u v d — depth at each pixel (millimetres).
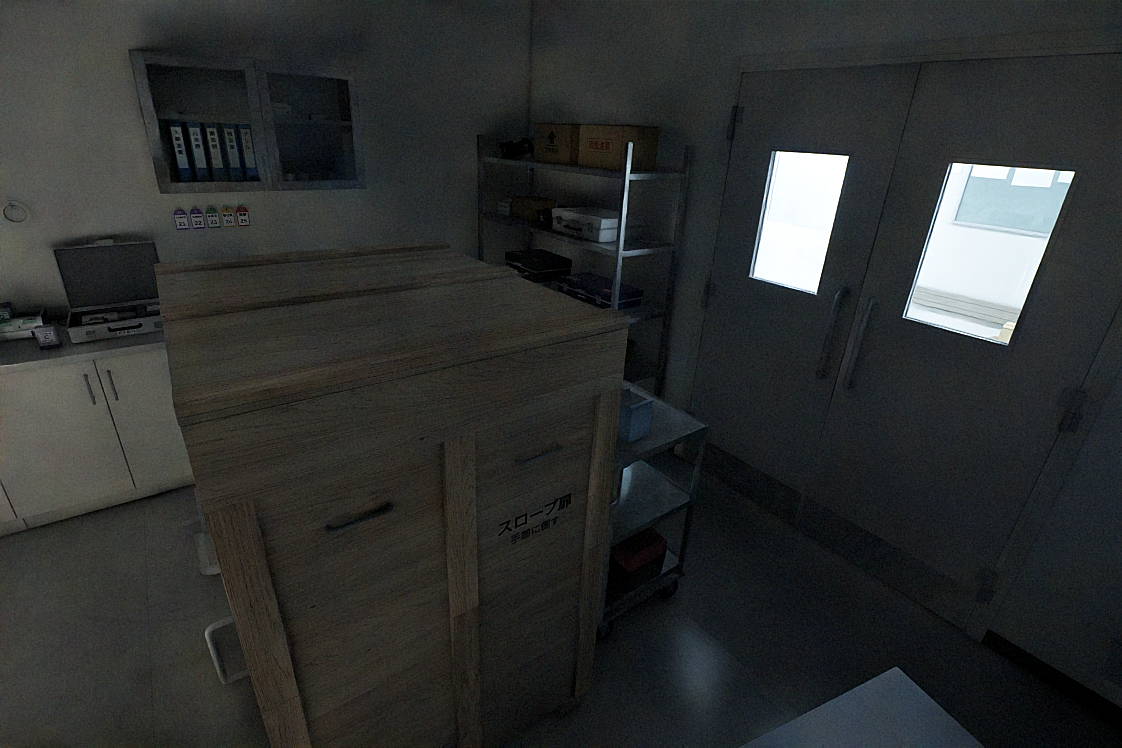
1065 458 1803
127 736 1665
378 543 1079
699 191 2820
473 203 3867
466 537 1194
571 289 3256
